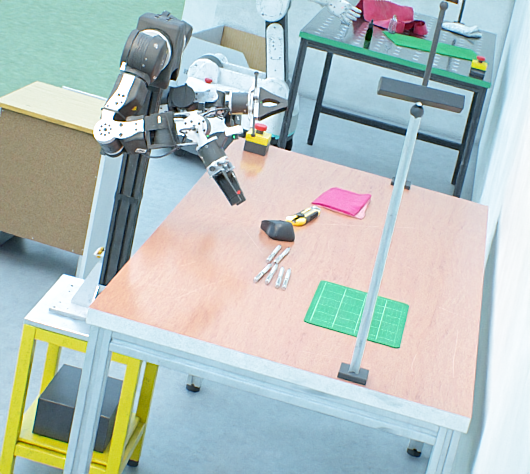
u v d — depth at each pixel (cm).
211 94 394.3
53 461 386.1
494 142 652.3
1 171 531.1
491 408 290.2
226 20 923.4
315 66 921.3
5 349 473.6
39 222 532.4
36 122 524.1
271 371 299.6
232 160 433.3
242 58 856.9
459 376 315.1
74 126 519.3
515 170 421.3
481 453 286.6
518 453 217.1
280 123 713.7
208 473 427.2
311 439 464.8
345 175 447.5
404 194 443.1
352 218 406.7
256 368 299.9
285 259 360.5
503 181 477.5
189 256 346.2
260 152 445.8
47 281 536.8
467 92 910.0
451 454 298.8
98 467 385.4
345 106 924.2
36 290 526.3
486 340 360.0
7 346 476.1
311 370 299.2
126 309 306.4
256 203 398.6
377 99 920.0
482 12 897.1
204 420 459.5
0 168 530.9
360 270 366.2
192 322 308.3
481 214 442.5
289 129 724.2
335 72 920.2
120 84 353.3
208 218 376.5
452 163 855.1
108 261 387.6
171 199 664.1
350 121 894.0
